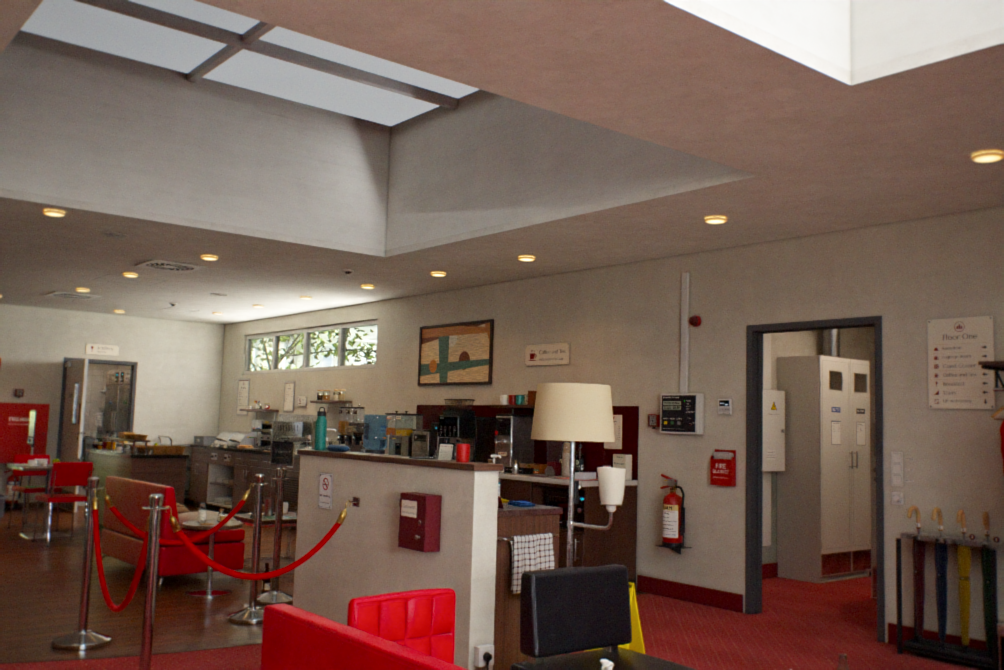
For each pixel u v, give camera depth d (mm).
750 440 7093
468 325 9938
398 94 7609
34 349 13153
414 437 9678
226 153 7443
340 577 5141
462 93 7541
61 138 6674
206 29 6344
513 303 9415
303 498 5542
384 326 11248
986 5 3487
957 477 5895
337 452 5272
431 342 10438
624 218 6498
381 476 4911
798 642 6079
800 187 5537
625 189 6105
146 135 7054
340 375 11957
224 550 7540
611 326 8335
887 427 6277
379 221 8302
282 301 11730
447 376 10150
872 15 3844
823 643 6072
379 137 8352
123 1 6005
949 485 5929
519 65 3787
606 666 3524
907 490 6135
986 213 5897
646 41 3514
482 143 7349
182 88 7249
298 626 2672
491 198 7199
